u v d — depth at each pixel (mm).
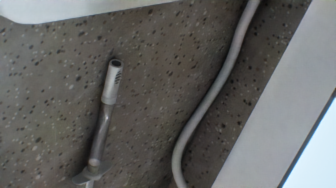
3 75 353
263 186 323
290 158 313
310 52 302
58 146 419
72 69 387
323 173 305
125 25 397
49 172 428
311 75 303
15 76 359
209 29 459
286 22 472
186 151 530
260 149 321
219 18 459
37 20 324
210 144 517
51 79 380
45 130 402
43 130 400
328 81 299
